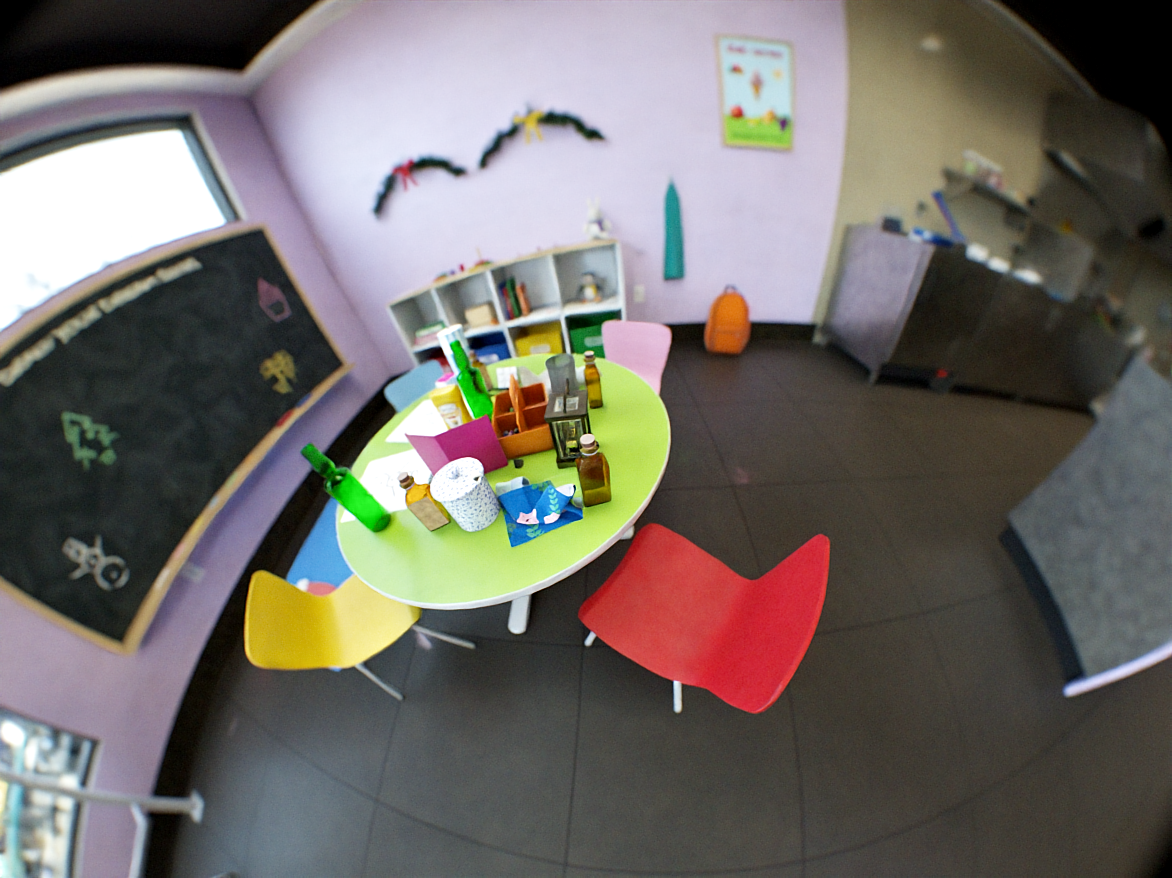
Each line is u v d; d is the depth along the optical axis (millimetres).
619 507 460
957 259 485
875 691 468
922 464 818
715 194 1109
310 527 1468
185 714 656
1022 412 704
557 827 490
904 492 780
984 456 699
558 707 695
